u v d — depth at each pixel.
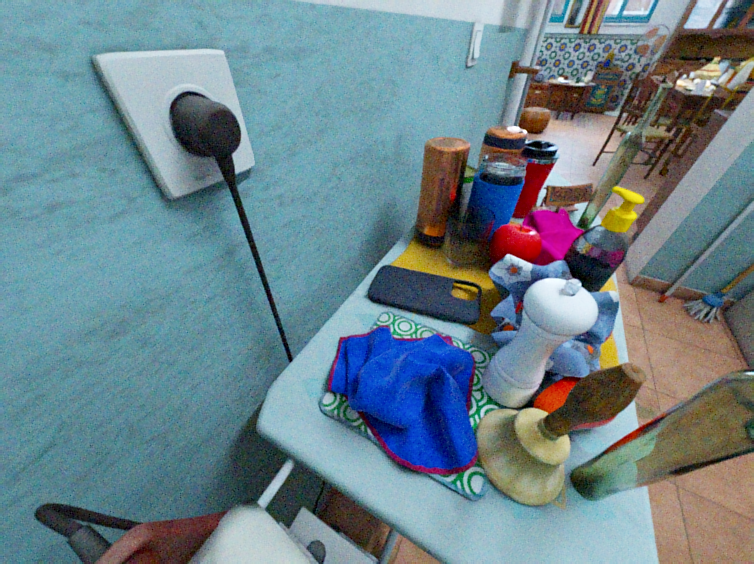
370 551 0.855
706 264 1.544
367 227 0.510
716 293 1.524
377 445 0.274
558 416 0.206
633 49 5.236
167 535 0.152
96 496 0.231
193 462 0.317
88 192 0.165
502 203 0.453
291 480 0.595
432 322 0.391
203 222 0.233
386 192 0.532
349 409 0.297
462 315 0.384
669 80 3.141
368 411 0.259
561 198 0.584
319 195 0.357
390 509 0.238
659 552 0.862
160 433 0.265
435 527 0.229
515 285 0.399
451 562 0.216
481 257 0.505
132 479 0.255
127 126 0.170
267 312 0.343
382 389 0.258
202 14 0.185
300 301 0.399
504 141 0.486
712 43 4.784
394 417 0.256
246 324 0.318
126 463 0.245
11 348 0.158
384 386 0.260
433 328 0.379
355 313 0.402
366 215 0.491
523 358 0.260
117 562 0.131
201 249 0.240
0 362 0.156
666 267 1.642
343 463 0.262
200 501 0.351
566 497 0.245
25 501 0.189
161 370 0.244
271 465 0.490
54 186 0.152
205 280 0.253
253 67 0.227
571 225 0.577
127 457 0.244
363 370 0.284
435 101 0.597
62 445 0.197
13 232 0.145
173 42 0.176
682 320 1.568
